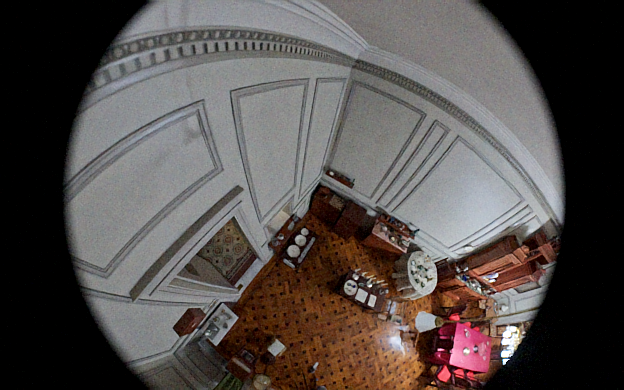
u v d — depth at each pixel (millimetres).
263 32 506
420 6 216
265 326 2300
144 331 523
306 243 2922
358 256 3677
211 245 3106
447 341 1645
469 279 2340
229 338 1956
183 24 220
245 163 1115
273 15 453
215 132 730
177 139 535
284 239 2750
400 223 3175
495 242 1820
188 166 668
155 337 644
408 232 3092
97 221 245
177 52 291
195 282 1242
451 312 2295
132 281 454
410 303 2942
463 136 1475
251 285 2784
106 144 226
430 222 2719
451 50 403
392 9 320
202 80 484
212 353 1573
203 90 521
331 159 3230
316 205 3903
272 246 2616
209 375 1044
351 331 2463
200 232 941
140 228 484
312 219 4177
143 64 211
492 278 2070
